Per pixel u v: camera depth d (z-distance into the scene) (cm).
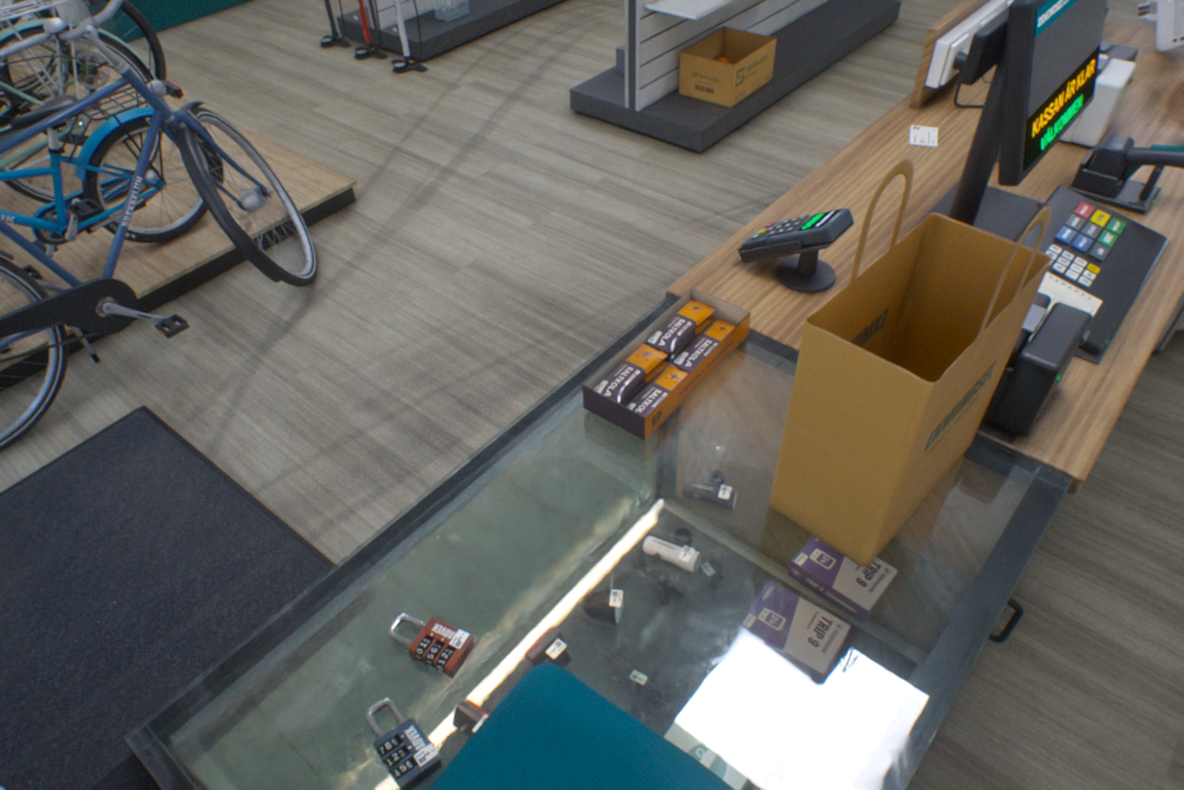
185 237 307.7
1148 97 174.7
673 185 336.2
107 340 279.7
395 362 263.3
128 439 242.6
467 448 234.1
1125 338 118.4
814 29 424.2
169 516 220.1
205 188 244.5
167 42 494.0
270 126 398.1
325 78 438.7
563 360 259.8
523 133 377.8
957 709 171.6
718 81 355.9
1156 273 129.3
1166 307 123.1
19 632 196.0
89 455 238.6
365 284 295.8
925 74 170.1
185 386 260.0
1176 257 132.2
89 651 191.3
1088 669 176.4
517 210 327.9
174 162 353.9
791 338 122.1
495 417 242.7
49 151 259.1
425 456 232.7
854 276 83.0
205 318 286.0
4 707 182.0
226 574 205.4
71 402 257.3
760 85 373.7
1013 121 106.2
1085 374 113.3
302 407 250.1
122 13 487.1
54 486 230.3
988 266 90.1
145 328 283.6
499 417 242.6
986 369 87.3
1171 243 135.1
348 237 319.7
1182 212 141.7
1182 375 241.0
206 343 275.6
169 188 336.8
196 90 436.5
